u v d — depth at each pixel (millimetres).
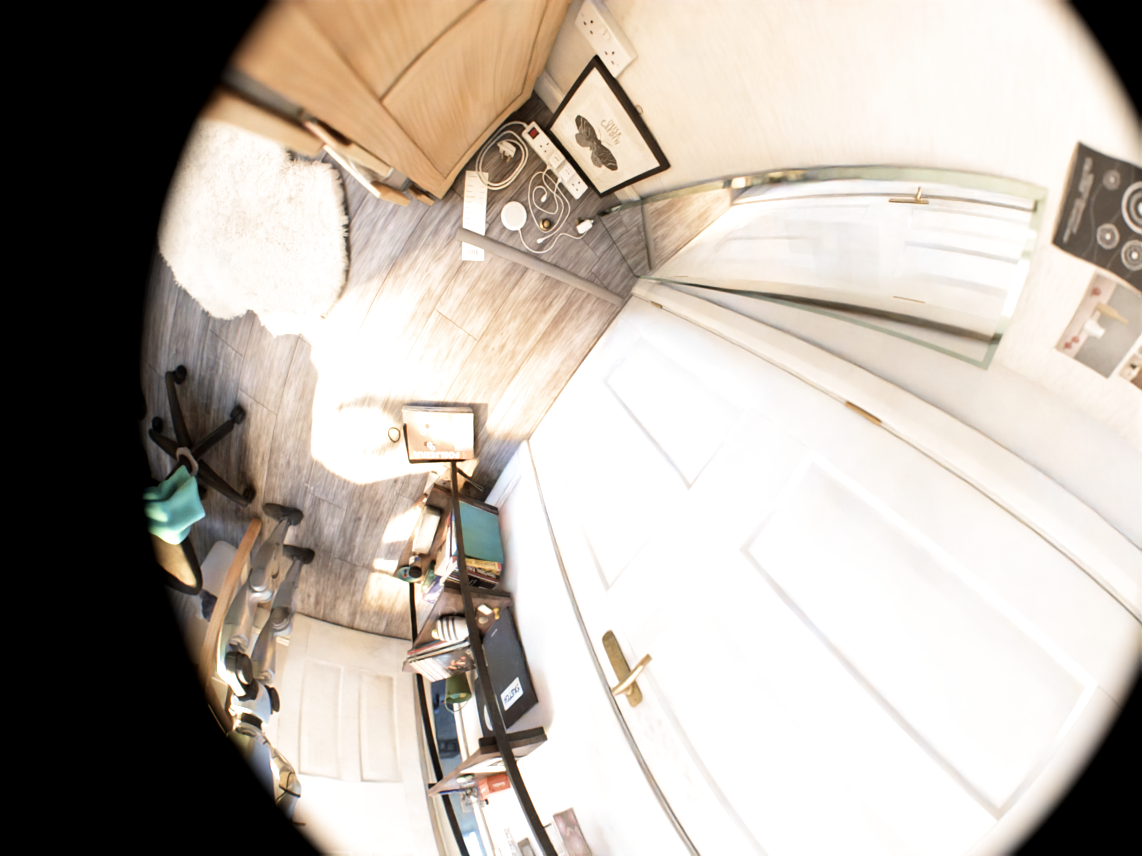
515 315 967
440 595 594
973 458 306
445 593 596
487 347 949
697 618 485
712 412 683
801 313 644
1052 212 136
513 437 1149
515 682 604
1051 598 160
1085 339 159
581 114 625
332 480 710
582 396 1067
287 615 428
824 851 161
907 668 258
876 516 392
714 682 403
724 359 731
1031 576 195
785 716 321
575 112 626
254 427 448
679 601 513
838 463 460
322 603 754
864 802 186
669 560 569
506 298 924
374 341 695
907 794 157
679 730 385
